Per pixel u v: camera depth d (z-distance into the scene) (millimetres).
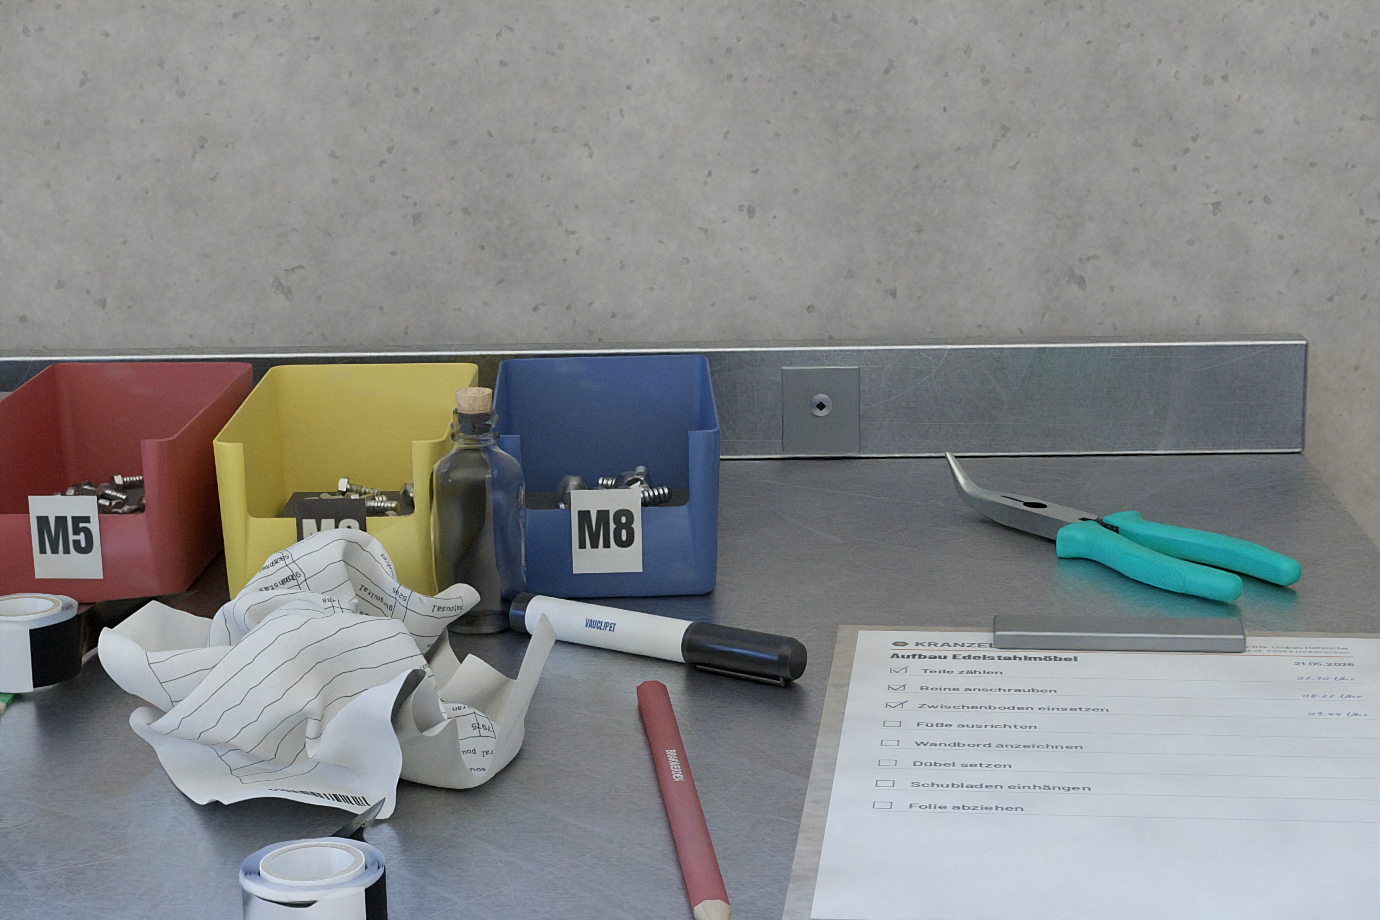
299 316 1488
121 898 911
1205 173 1460
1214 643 1123
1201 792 975
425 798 994
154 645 1044
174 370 1363
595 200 1470
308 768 1018
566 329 1487
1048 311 1479
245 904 855
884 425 1457
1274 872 905
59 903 908
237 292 1486
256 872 859
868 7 1443
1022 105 1453
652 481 1370
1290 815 952
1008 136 1457
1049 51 1446
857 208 1468
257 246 1480
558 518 1214
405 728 974
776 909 893
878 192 1466
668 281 1480
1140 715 1054
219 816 981
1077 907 880
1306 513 1343
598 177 1467
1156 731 1036
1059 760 1008
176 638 1055
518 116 1460
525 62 1454
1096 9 1441
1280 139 1455
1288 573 1218
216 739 1009
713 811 977
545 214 1472
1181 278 1473
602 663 1139
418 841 955
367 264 1481
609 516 1213
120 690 1116
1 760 1040
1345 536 1302
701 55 1451
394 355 1454
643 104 1457
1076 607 1202
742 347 1450
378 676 1009
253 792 969
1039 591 1226
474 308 1485
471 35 1451
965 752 1018
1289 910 875
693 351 1450
